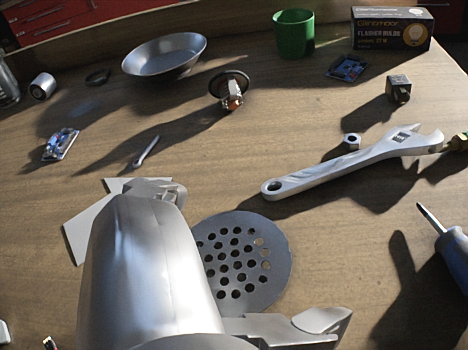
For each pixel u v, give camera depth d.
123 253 0.094
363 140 0.351
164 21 0.591
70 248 0.332
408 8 0.447
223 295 0.266
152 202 0.132
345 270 0.257
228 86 0.418
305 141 0.368
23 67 0.675
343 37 0.522
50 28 2.069
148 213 0.119
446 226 0.260
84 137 0.471
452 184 0.286
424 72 0.415
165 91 0.508
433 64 0.425
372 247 0.265
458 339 0.196
